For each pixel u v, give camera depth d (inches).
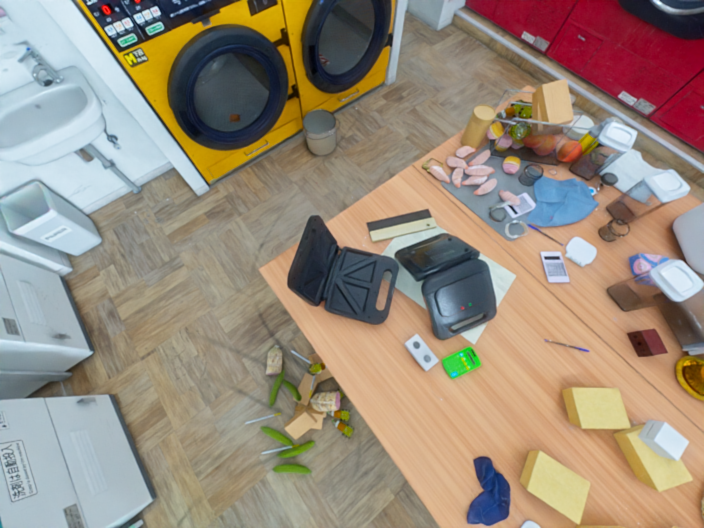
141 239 79.18
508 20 100.81
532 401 35.50
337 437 60.85
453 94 98.17
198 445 60.69
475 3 106.06
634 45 80.13
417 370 37.04
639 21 76.87
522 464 33.10
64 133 52.24
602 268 41.82
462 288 35.96
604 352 37.51
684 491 31.94
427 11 109.79
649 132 85.44
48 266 71.26
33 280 63.36
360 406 35.59
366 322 37.96
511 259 42.56
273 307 71.50
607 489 32.11
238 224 80.48
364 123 93.85
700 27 67.87
